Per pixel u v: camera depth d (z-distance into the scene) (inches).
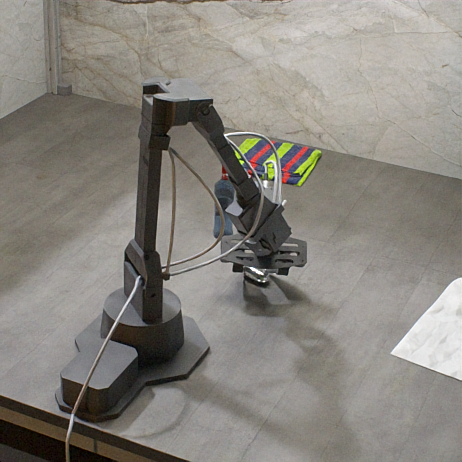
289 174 87.71
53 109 99.14
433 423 59.88
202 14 93.06
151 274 60.72
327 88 91.00
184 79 59.30
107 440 58.20
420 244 78.74
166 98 55.93
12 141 92.16
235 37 92.66
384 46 87.07
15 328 66.48
